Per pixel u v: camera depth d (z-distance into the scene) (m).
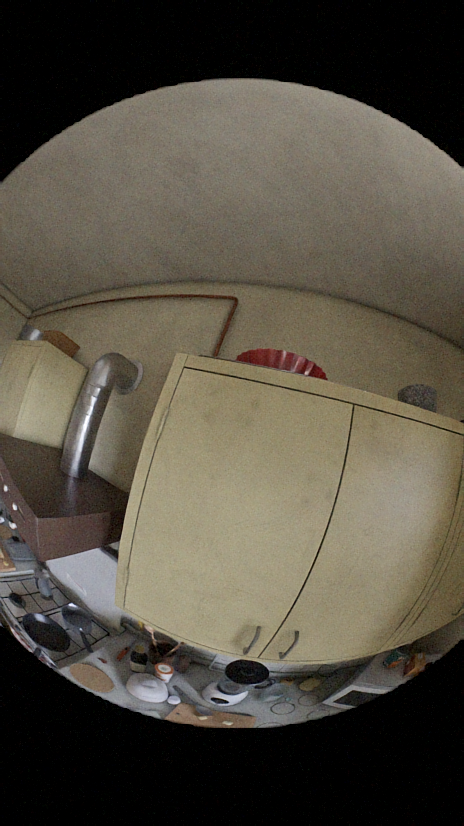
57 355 0.689
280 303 0.841
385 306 0.725
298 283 0.819
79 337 1.028
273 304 0.844
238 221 0.578
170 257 0.821
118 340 0.931
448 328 0.594
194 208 0.535
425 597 0.160
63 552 0.268
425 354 0.667
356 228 0.449
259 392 0.385
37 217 0.341
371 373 0.687
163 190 0.441
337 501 0.304
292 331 0.787
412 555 0.228
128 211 0.529
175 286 0.987
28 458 0.430
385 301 0.699
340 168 0.244
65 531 0.292
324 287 0.786
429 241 0.313
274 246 0.661
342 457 0.326
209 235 0.668
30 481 0.322
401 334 0.714
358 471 0.313
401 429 0.319
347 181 0.283
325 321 0.782
